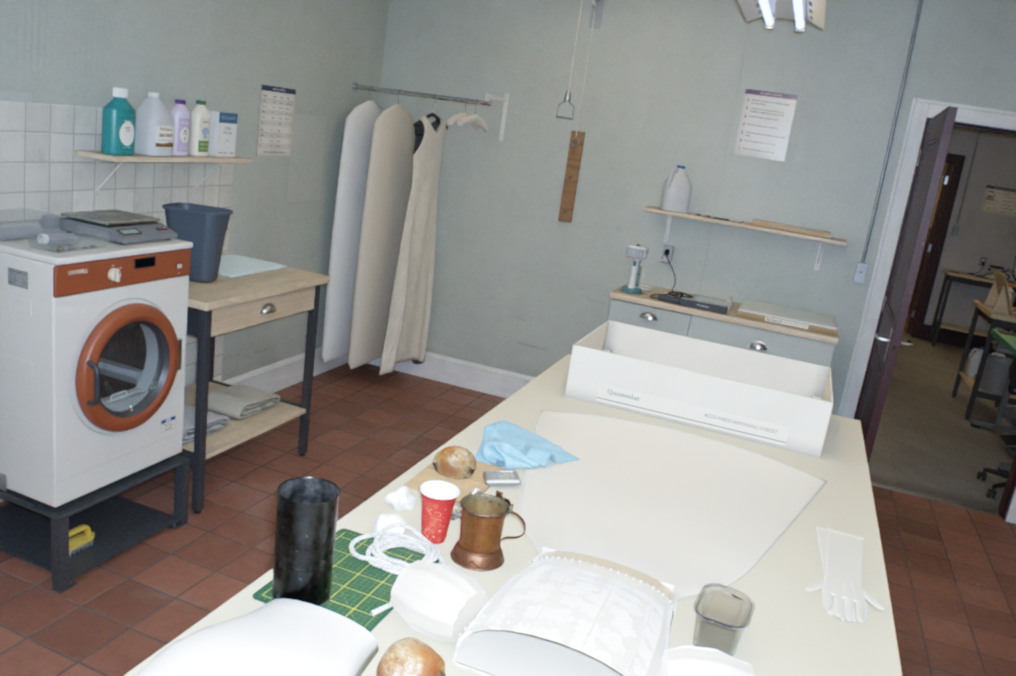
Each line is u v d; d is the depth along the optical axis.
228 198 4.086
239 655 1.095
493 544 1.576
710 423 2.552
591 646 1.205
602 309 5.013
